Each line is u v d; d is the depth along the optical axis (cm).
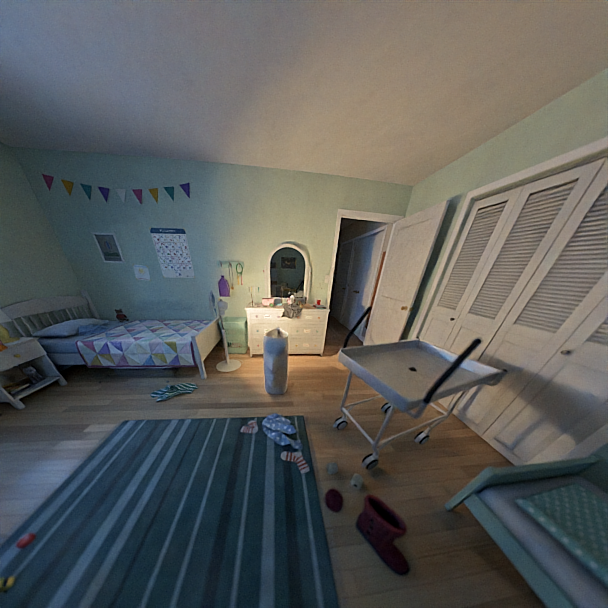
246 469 119.1
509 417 130.4
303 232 232.4
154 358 193.4
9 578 68.8
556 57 81.7
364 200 220.3
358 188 213.5
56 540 81.5
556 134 101.5
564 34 73.7
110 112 128.2
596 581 57.1
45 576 71.5
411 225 205.7
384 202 223.1
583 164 94.9
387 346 140.9
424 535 91.0
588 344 94.8
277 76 100.7
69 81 105.7
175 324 247.2
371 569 79.4
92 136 153.3
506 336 132.2
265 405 178.2
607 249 88.6
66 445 126.4
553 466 84.6
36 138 156.0
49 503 94.3
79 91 112.1
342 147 158.0
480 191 142.6
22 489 99.6
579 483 87.5
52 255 204.2
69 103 120.9
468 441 147.1
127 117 132.7
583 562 59.2
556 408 106.9
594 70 85.1
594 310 92.7
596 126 87.8
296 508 100.1
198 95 114.1
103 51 90.0
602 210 89.6
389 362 127.9
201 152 173.7
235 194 205.8
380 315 275.3
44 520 87.7
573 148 95.6
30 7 73.7
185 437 138.9
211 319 279.6
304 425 156.6
